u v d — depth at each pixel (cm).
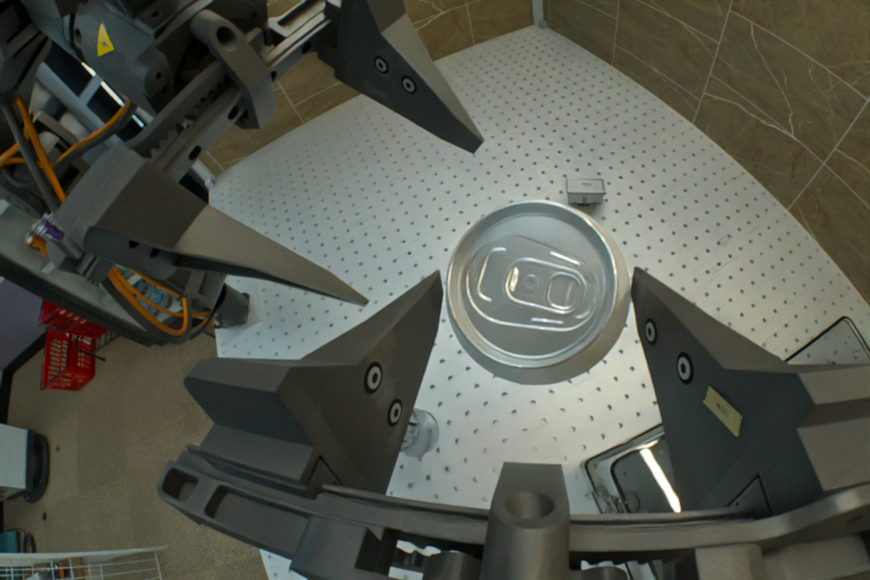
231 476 7.0
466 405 42.9
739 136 46.6
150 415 139.6
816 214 38.6
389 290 52.7
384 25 11.5
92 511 121.1
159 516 115.5
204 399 6.7
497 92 68.8
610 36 61.5
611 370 40.9
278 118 75.0
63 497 127.5
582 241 10.8
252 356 52.7
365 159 67.3
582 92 64.1
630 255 46.9
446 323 48.4
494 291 11.5
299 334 52.6
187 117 11.5
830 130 31.0
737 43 37.7
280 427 6.4
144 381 149.4
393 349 9.6
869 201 29.4
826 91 29.0
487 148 61.7
